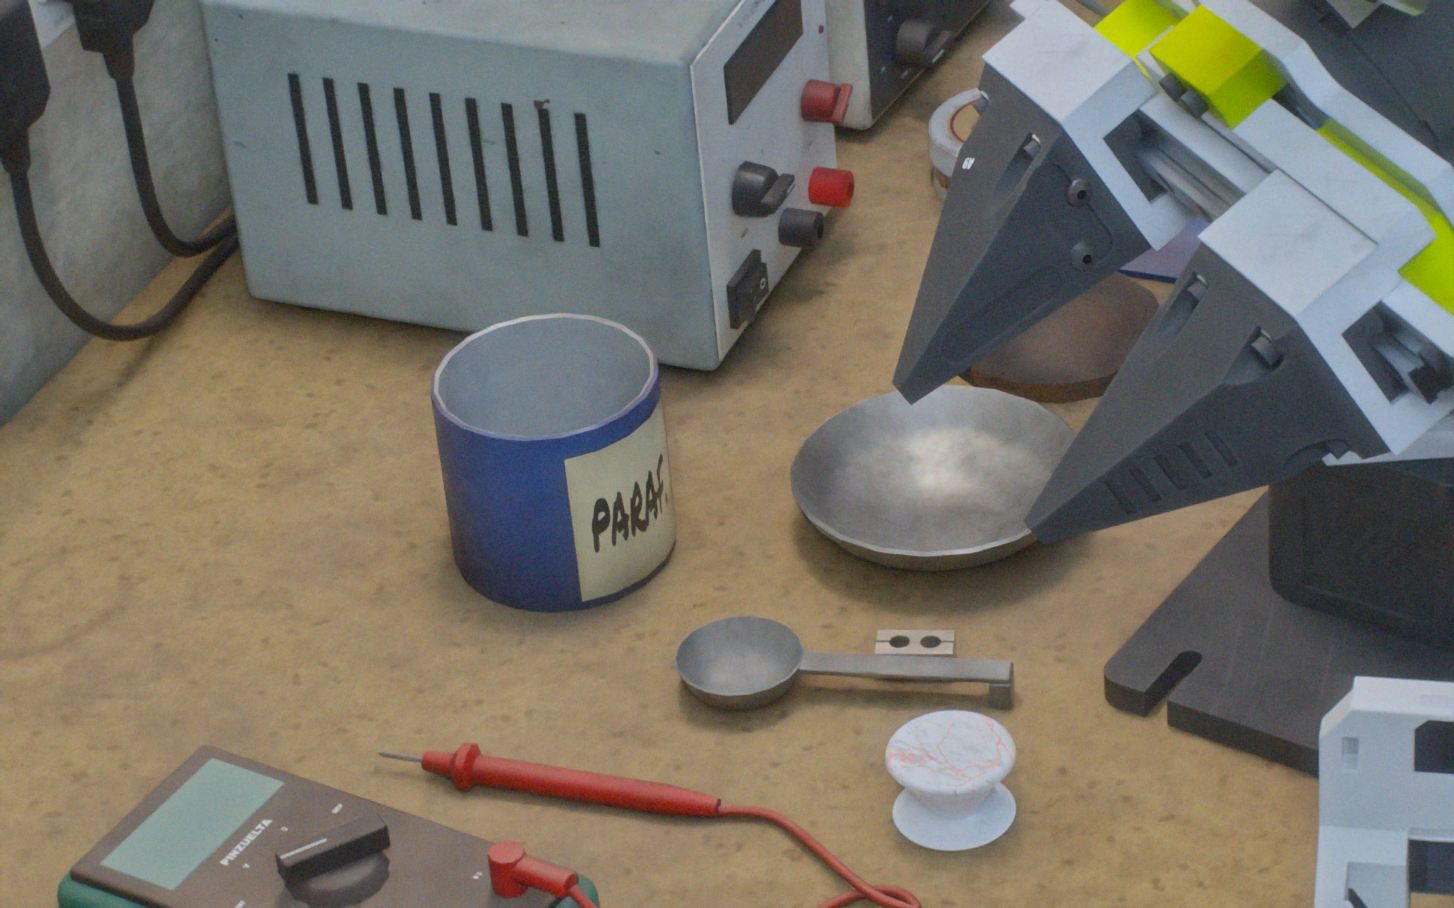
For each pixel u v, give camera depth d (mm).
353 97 1491
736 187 1479
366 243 1528
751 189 1478
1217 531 1409
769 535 1427
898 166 1620
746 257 1506
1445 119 832
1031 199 881
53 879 1308
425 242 1516
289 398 1521
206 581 1432
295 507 1464
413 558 1433
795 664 1352
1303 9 836
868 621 1383
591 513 1380
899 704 1346
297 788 1281
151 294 1587
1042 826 1290
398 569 1428
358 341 1548
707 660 1366
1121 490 818
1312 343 786
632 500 1387
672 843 1298
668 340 1498
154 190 1489
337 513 1459
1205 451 808
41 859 1316
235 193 1539
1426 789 1130
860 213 1594
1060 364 1476
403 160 1498
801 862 1286
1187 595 1364
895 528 1420
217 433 1506
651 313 1494
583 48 1441
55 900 1299
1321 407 797
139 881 1250
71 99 1533
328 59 1486
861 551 1385
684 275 1479
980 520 1420
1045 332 1484
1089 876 1270
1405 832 1139
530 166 1478
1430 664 1324
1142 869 1270
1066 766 1313
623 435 1372
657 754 1335
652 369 1388
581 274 1497
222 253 1598
